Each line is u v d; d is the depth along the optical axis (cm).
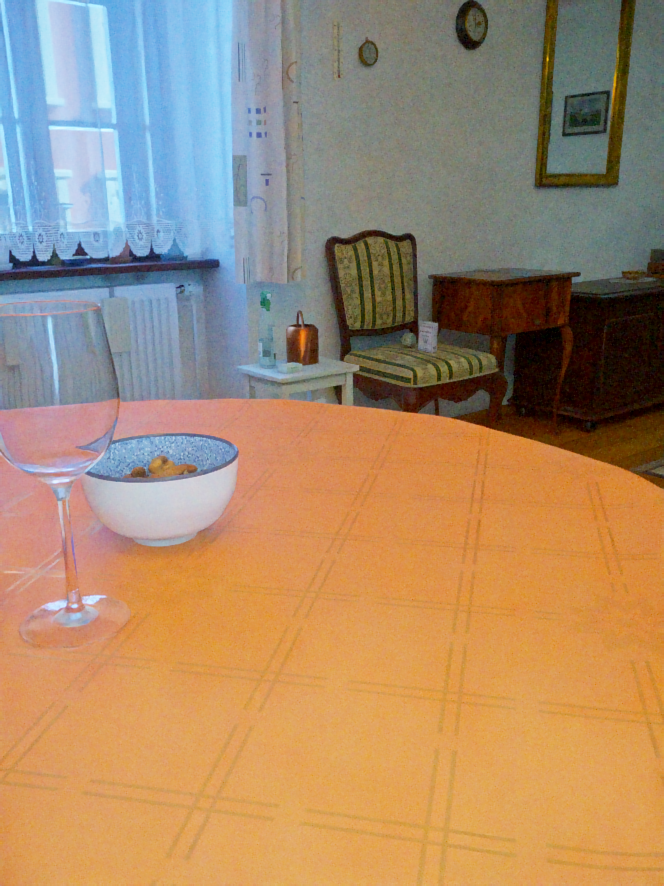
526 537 66.9
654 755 40.7
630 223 440.7
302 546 65.7
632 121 422.7
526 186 385.0
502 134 367.9
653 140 437.0
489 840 35.6
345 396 277.3
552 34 368.1
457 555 63.7
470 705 44.9
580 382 372.0
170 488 61.2
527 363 393.6
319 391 335.3
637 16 407.1
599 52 394.5
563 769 39.9
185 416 106.2
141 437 72.0
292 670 48.4
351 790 38.6
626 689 46.2
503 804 37.7
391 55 321.4
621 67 404.2
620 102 409.3
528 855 34.8
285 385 260.2
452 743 41.8
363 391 316.9
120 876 34.0
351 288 322.1
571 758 40.7
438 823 36.6
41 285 289.4
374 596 57.3
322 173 313.5
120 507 61.8
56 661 49.8
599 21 389.7
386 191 334.4
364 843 35.5
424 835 35.9
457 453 89.2
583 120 398.4
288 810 37.4
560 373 363.7
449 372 301.5
